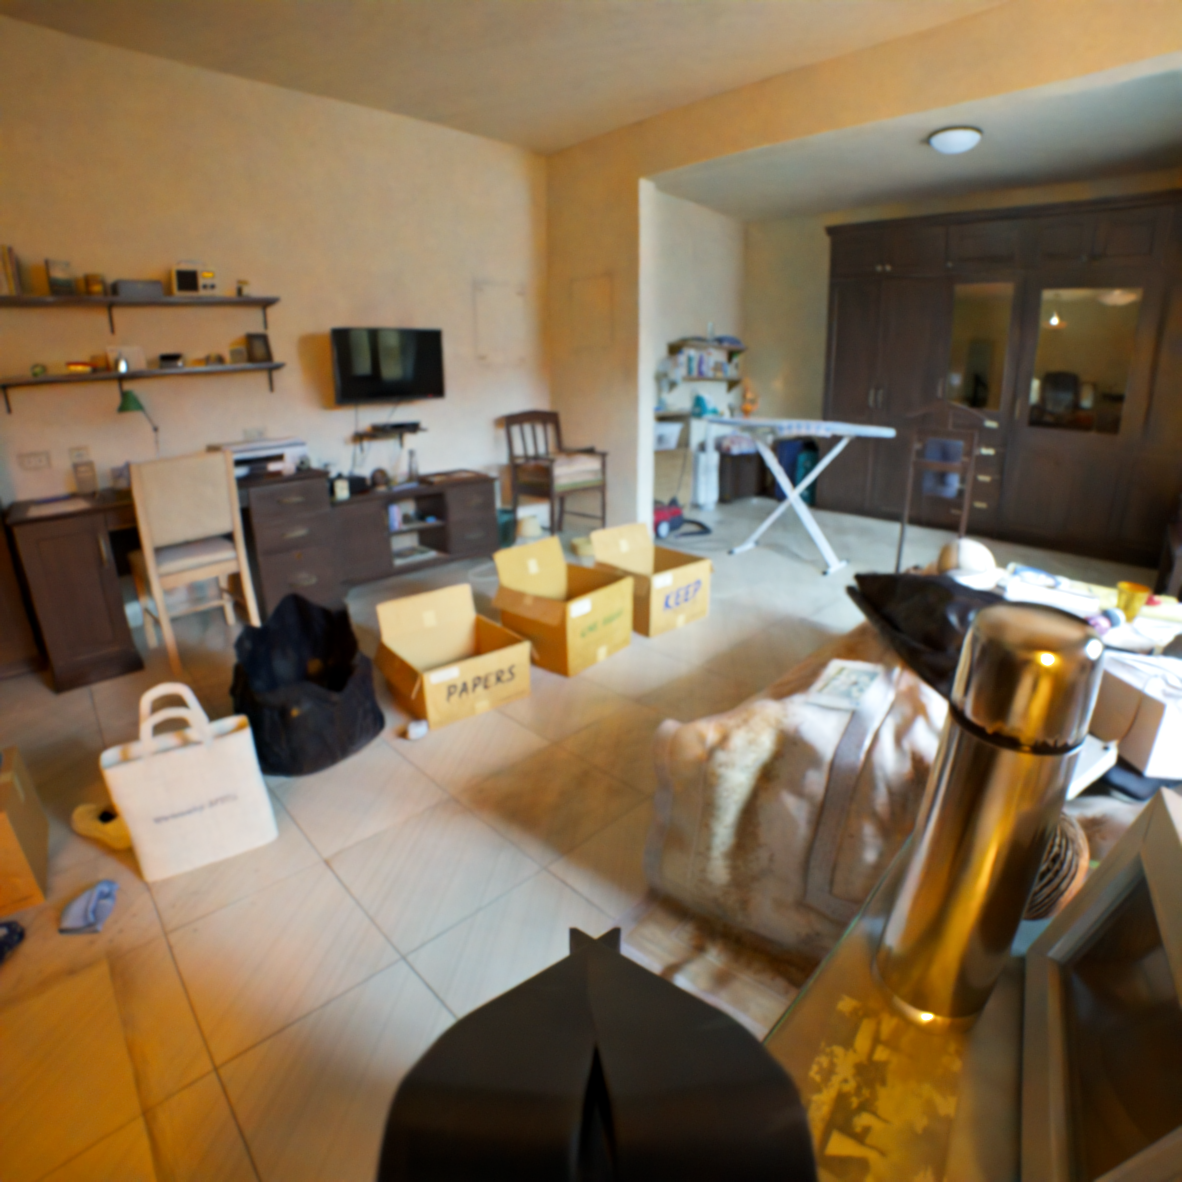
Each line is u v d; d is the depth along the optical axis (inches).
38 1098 33.88
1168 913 8.93
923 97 95.82
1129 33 74.48
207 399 119.09
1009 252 155.53
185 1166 31.02
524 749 78.07
